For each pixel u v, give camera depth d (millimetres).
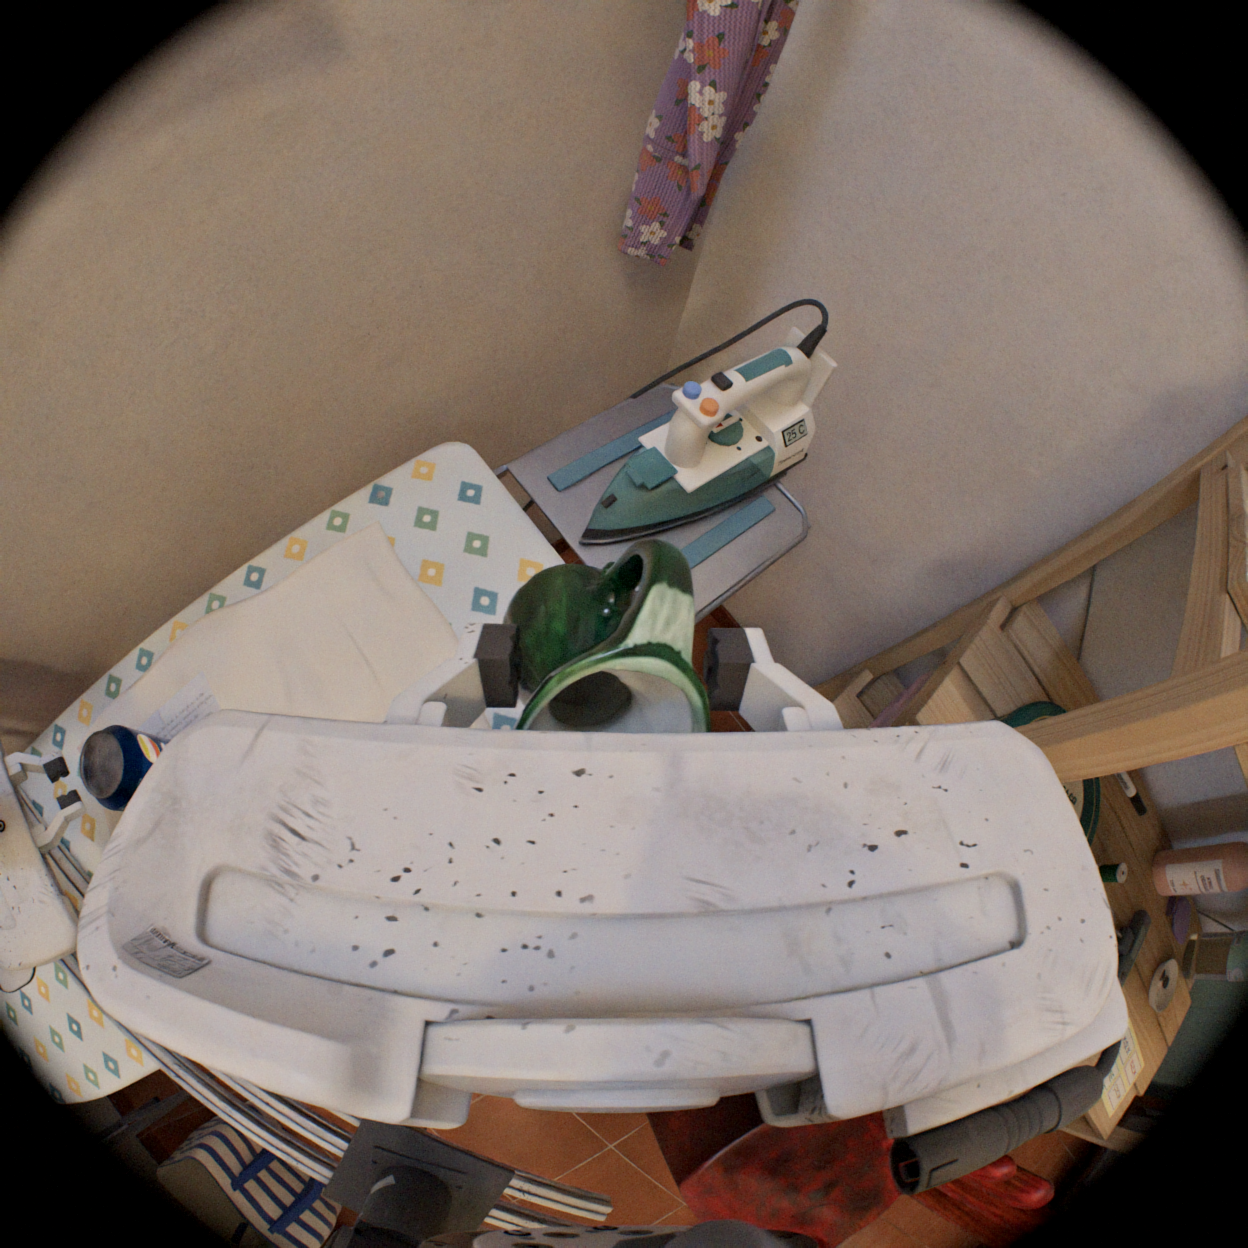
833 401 754
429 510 481
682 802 89
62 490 351
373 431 661
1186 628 211
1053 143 270
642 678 157
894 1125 54
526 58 323
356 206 376
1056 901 67
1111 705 232
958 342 527
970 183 377
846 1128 682
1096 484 467
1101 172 250
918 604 842
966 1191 423
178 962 52
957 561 724
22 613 386
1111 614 525
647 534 515
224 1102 248
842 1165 652
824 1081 50
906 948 67
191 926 60
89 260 223
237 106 214
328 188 340
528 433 921
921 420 644
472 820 84
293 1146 249
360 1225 170
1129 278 300
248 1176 558
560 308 696
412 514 477
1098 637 557
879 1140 661
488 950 69
